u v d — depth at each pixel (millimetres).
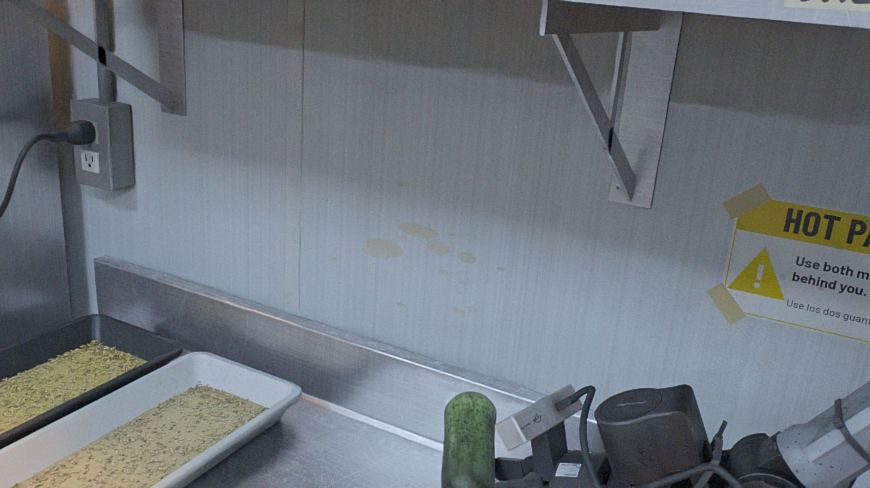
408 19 879
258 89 1004
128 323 1123
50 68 1180
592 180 826
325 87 955
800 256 747
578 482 657
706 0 434
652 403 615
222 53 1017
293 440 952
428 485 889
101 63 961
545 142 840
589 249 847
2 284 1126
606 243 836
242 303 1067
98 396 953
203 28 1021
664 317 827
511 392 894
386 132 930
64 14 1136
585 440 644
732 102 742
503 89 847
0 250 1112
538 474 707
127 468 860
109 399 937
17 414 937
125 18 1082
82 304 1288
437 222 929
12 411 944
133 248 1194
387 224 963
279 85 987
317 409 1021
